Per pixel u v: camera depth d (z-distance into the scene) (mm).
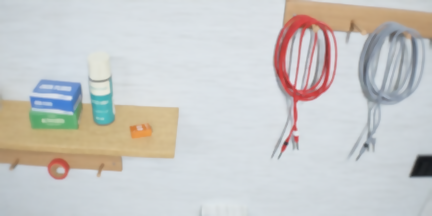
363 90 1108
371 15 978
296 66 993
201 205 1326
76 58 1058
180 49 1047
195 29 1019
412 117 1154
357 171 1256
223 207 1318
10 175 1270
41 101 997
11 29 1014
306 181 1275
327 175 1263
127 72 1080
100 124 1051
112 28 1017
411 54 984
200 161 1232
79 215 1358
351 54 1052
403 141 1198
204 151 1213
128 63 1067
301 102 1127
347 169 1252
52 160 1197
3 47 1039
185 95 1116
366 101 1126
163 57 1058
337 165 1243
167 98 1121
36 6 983
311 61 1022
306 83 1055
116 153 995
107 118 1046
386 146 1207
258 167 1244
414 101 1126
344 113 1146
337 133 1181
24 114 1072
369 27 994
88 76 1001
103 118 1042
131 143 1009
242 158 1226
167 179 1269
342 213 1352
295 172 1256
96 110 1031
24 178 1275
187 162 1234
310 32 1022
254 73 1082
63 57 1056
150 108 1121
